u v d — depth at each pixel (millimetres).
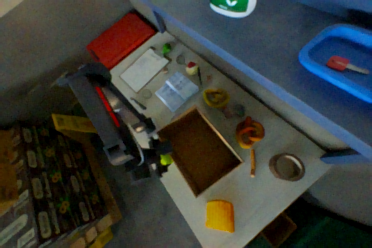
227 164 570
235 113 632
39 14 919
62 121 1448
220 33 289
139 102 793
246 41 266
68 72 1263
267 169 536
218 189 552
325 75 191
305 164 513
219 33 289
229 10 285
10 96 1130
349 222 739
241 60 255
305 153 524
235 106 638
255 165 541
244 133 601
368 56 203
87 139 1749
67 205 1064
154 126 691
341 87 196
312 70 201
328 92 202
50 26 989
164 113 730
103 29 1195
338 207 725
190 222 536
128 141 381
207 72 753
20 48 975
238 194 530
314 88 208
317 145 537
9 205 915
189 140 643
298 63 227
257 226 485
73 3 978
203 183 567
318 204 900
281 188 505
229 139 607
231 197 532
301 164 477
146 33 1026
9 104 1163
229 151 524
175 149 644
